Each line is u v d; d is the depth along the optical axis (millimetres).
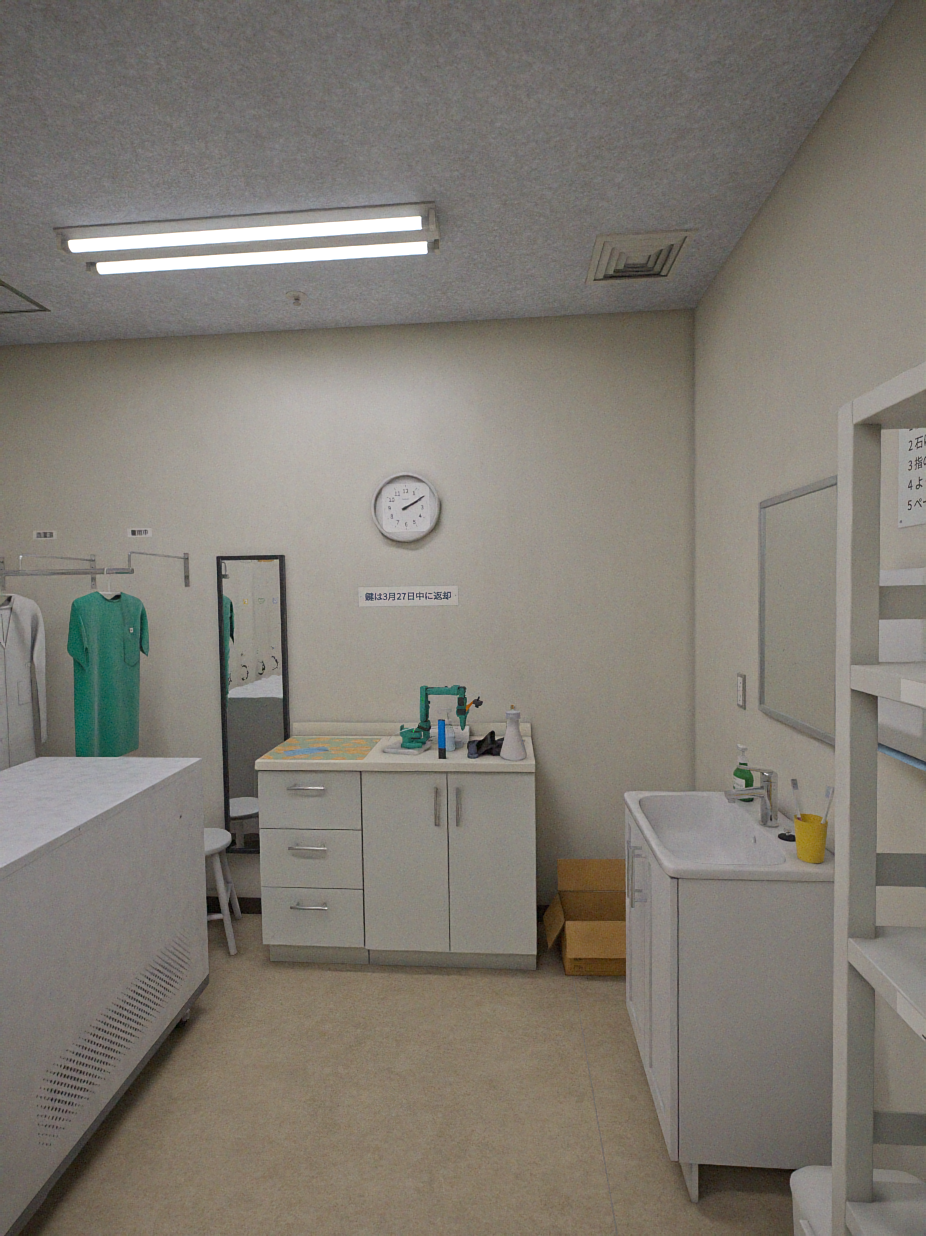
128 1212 1549
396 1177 1630
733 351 2252
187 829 2164
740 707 2214
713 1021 1527
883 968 675
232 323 2789
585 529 2793
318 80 1481
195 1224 1517
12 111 1559
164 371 2925
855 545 715
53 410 2979
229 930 2661
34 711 3052
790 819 1819
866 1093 740
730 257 2270
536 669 2837
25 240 2119
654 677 2795
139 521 2966
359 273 2373
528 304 2652
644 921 1822
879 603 741
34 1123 1455
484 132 1657
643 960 1843
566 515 2797
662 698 2796
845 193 1503
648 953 1774
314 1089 1925
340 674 2915
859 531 714
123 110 1562
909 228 1268
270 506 2910
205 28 1340
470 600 2849
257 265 2304
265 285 2453
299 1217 1529
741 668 2215
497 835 2433
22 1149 1418
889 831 1361
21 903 1424
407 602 2872
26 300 2535
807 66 1464
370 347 2839
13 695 2597
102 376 2951
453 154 1738
